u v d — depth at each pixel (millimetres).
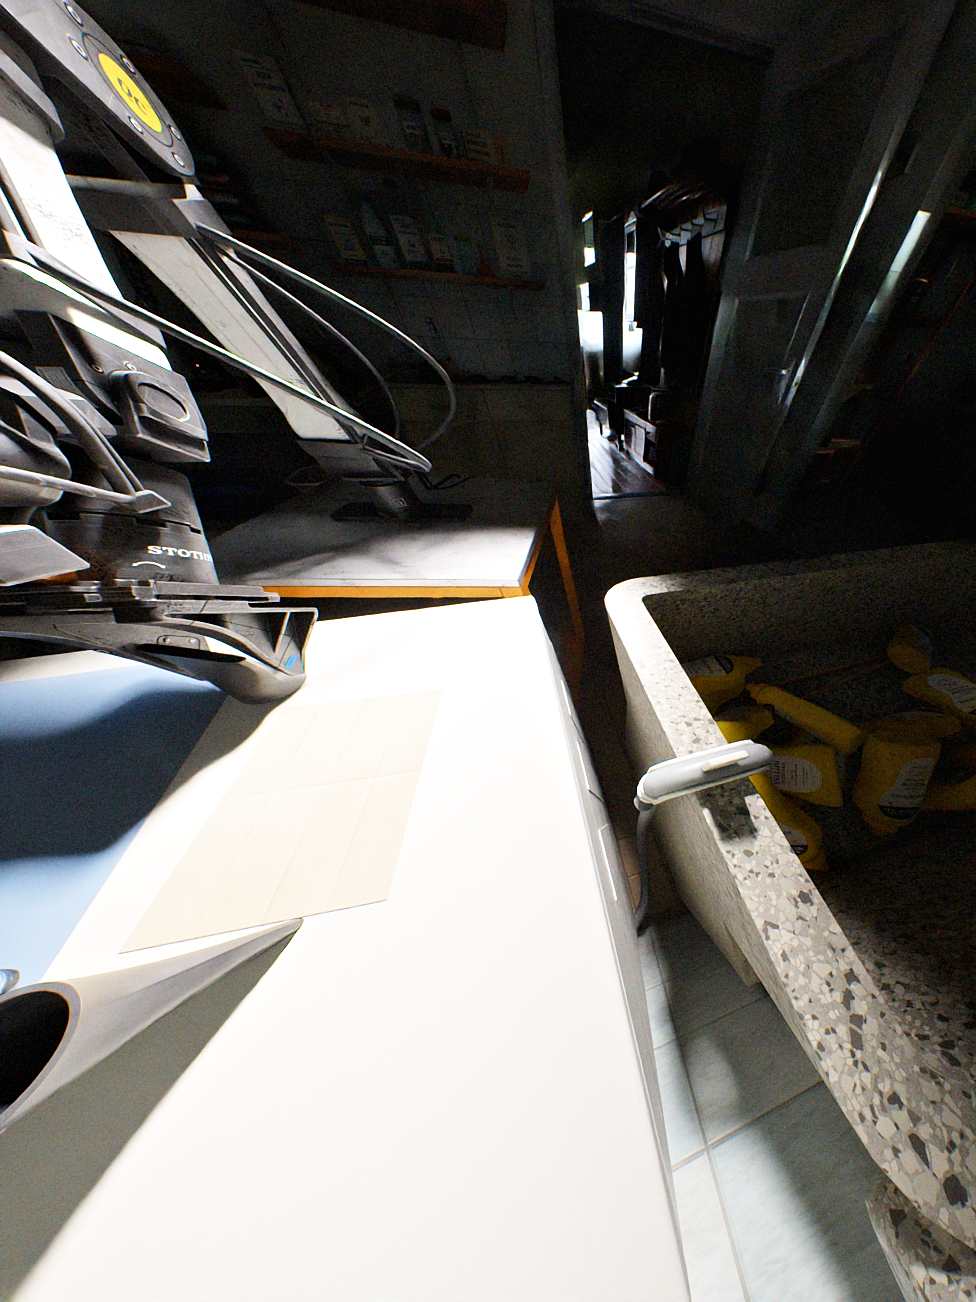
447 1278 111
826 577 472
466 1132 131
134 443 197
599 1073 143
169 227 225
